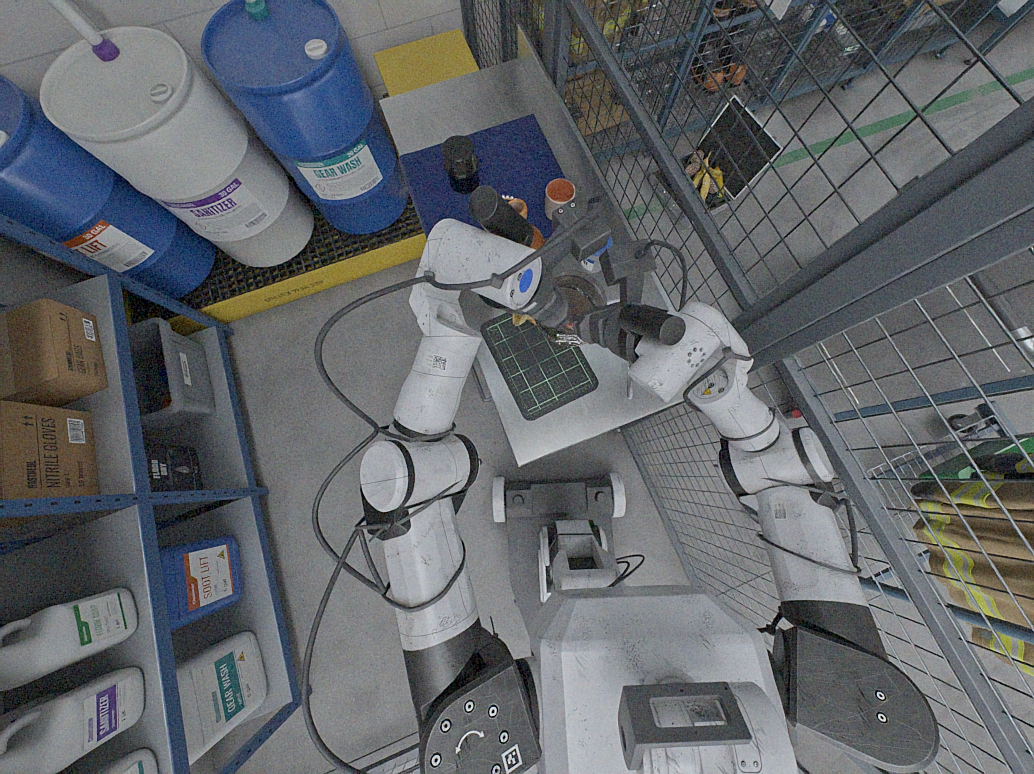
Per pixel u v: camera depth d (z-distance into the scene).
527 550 1.505
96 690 0.927
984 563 0.948
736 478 0.539
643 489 1.723
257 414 1.817
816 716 0.358
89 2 1.240
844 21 0.392
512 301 0.371
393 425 0.427
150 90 1.169
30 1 1.194
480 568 1.645
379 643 1.577
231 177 1.402
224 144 1.334
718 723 0.275
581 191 1.054
